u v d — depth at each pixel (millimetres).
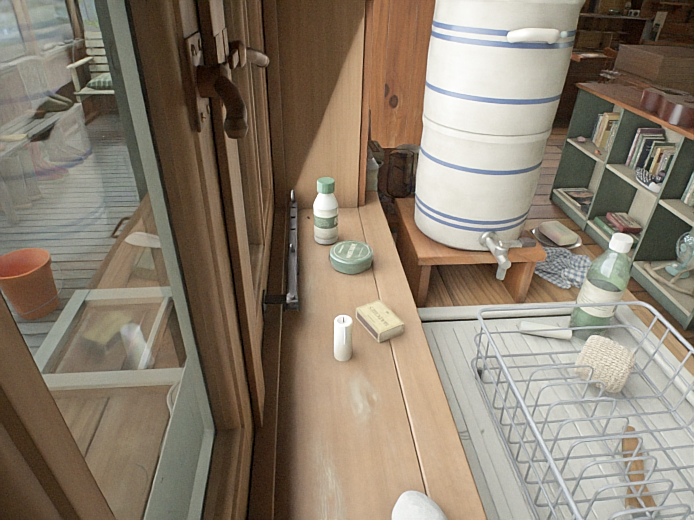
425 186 841
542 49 653
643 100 2452
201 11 250
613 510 573
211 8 251
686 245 2383
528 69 664
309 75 748
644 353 816
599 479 610
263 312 569
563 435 665
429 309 889
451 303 932
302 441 452
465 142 744
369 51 740
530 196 817
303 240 781
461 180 778
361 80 759
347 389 509
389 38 2374
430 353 559
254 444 449
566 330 830
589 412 705
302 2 688
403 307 633
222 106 279
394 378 524
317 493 407
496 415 695
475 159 752
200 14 251
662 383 756
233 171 318
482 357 695
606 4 4999
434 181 816
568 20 650
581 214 3039
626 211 2961
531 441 630
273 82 738
